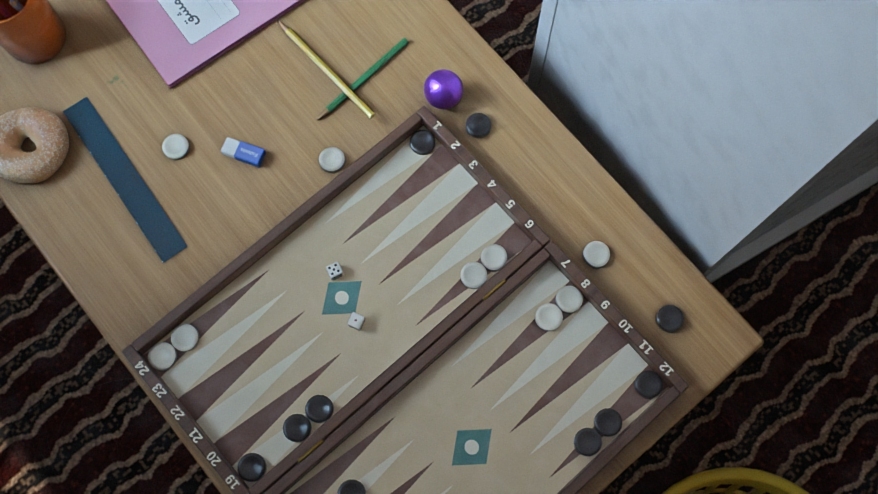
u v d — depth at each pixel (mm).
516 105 1010
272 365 924
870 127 626
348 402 898
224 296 942
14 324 1243
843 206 1299
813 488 1197
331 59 1022
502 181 986
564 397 918
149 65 1018
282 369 923
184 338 924
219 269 958
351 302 941
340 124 1002
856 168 1120
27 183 981
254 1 1030
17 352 1233
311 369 923
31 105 1004
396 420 910
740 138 784
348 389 918
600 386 921
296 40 1019
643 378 917
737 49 716
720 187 868
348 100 1009
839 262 1277
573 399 918
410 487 894
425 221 965
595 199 982
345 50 1025
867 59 583
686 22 766
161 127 999
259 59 1021
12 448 1200
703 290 957
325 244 957
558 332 935
